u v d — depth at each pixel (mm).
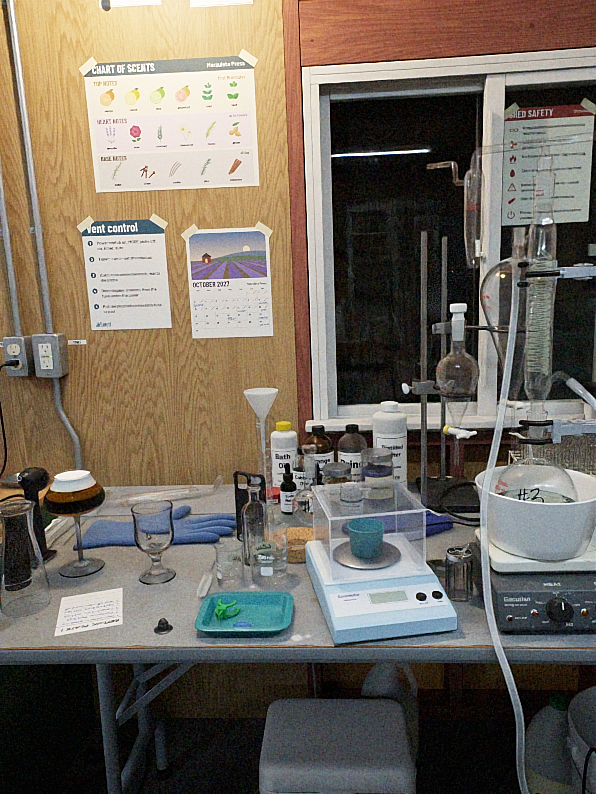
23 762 1487
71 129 1600
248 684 1865
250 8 1525
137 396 1720
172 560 1248
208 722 1876
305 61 1540
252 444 1728
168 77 1563
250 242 1626
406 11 1508
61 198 1633
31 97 1591
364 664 1930
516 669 1905
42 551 1261
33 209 1622
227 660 1012
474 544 1105
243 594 1066
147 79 1567
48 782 1608
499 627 943
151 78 1566
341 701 1519
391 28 1516
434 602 975
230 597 1065
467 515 1422
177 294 1662
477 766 1677
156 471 1758
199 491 1641
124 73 1567
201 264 1643
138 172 1609
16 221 1650
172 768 1708
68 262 1663
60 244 1655
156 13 1539
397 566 1059
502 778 1630
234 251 1632
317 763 1332
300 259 1628
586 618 940
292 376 1686
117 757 1313
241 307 1658
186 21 1539
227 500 1566
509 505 960
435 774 1655
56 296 1681
